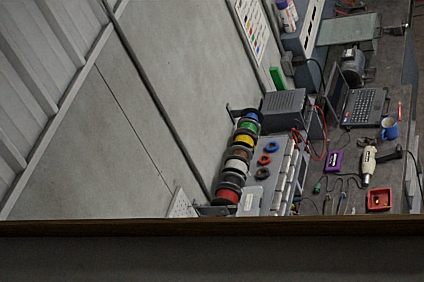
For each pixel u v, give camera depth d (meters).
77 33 2.270
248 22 3.604
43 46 2.107
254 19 3.687
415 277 1.192
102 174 2.317
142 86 2.592
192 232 1.440
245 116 3.184
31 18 2.062
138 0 2.606
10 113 1.955
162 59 2.747
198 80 3.033
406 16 4.510
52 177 2.077
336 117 3.856
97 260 1.499
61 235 1.593
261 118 3.249
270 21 3.900
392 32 4.445
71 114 2.183
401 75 4.128
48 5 2.112
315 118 3.786
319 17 4.410
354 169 3.647
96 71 2.324
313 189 3.651
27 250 1.604
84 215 2.211
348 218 1.281
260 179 3.177
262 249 1.356
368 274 1.230
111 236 1.538
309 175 3.733
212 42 3.193
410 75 4.817
